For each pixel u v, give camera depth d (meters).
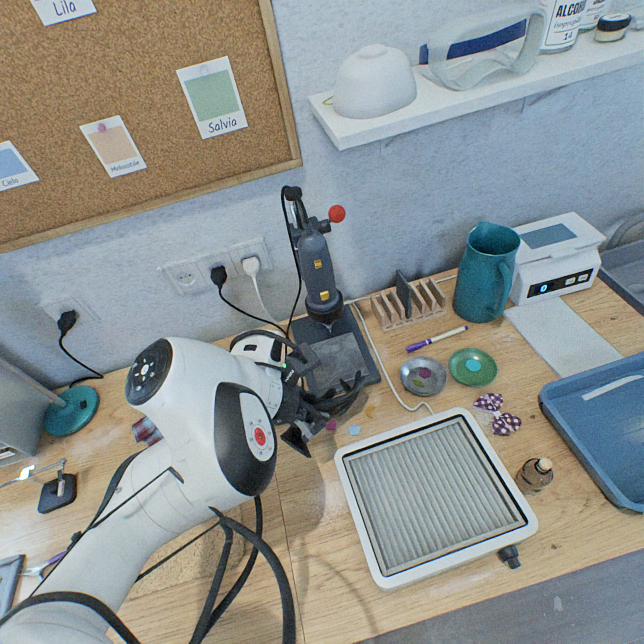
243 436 0.337
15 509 0.725
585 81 0.681
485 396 0.698
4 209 0.595
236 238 0.750
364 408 0.731
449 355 0.773
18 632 0.176
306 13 0.514
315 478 0.663
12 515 0.718
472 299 0.763
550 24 0.504
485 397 0.698
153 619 0.571
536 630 1.037
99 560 0.299
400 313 0.832
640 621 1.012
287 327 0.872
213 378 0.371
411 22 0.550
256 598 0.565
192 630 0.554
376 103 0.487
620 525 0.543
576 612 1.045
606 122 0.756
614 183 0.885
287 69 0.557
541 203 0.876
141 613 0.579
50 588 0.259
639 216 0.891
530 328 0.776
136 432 0.770
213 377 0.372
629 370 0.664
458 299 0.800
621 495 0.525
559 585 1.088
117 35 0.475
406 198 0.776
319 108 0.551
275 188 0.691
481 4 0.555
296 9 0.508
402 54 0.484
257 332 0.487
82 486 0.731
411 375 0.756
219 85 0.540
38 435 0.820
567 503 0.572
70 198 0.606
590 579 1.084
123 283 0.764
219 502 0.336
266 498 0.656
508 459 0.627
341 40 0.546
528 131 0.729
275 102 0.574
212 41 0.502
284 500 0.648
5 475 0.777
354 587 0.553
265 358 0.469
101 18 0.460
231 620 0.553
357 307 0.901
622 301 0.782
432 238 0.875
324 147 0.656
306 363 0.491
